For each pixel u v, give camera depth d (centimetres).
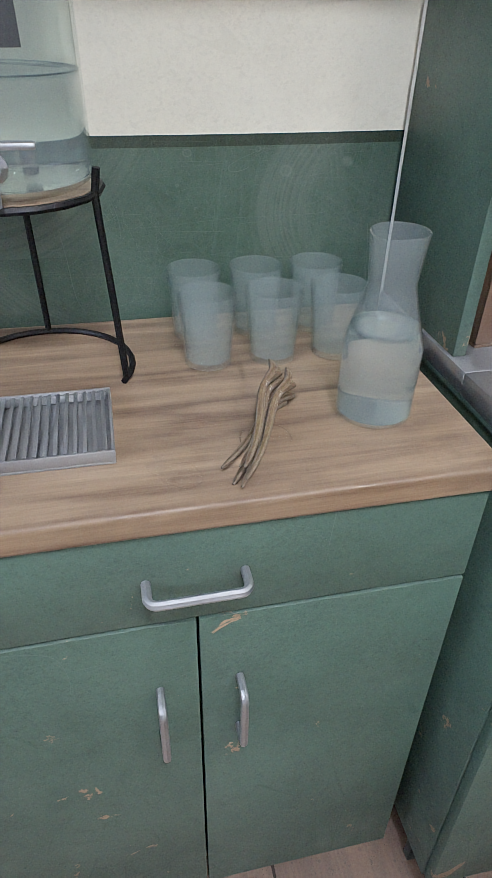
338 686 79.0
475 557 76.6
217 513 57.0
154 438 64.9
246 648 70.5
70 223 81.2
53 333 84.5
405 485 60.2
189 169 80.6
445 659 87.6
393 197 88.5
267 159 82.0
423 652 78.7
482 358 76.5
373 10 75.1
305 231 88.6
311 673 76.1
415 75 78.4
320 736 85.1
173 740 77.9
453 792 90.1
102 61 72.1
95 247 83.6
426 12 74.6
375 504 60.8
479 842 97.5
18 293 84.9
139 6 70.0
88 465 60.6
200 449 63.4
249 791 89.5
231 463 61.6
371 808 101.4
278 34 74.4
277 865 113.2
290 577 65.2
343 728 85.2
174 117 76.9
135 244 84.5
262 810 93.7
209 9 71.5
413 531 65.2
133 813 85.9
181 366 77.8
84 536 55.2
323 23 74.7
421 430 66.9
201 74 74.9
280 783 90.2
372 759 92.0
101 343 82.6
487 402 69.6
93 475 59.6
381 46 77.4
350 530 63.0
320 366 78.4
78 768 76.8
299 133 81.0
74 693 68.4
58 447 62.8
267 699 77.2
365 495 59.8
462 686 83.7
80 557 57.3
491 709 77.6
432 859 100.8
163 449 63.3
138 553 58.6
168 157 79.3
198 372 76.6
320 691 78.8
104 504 56.2
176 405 70.2
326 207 87.3
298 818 97.8
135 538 56.7
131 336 84.5
